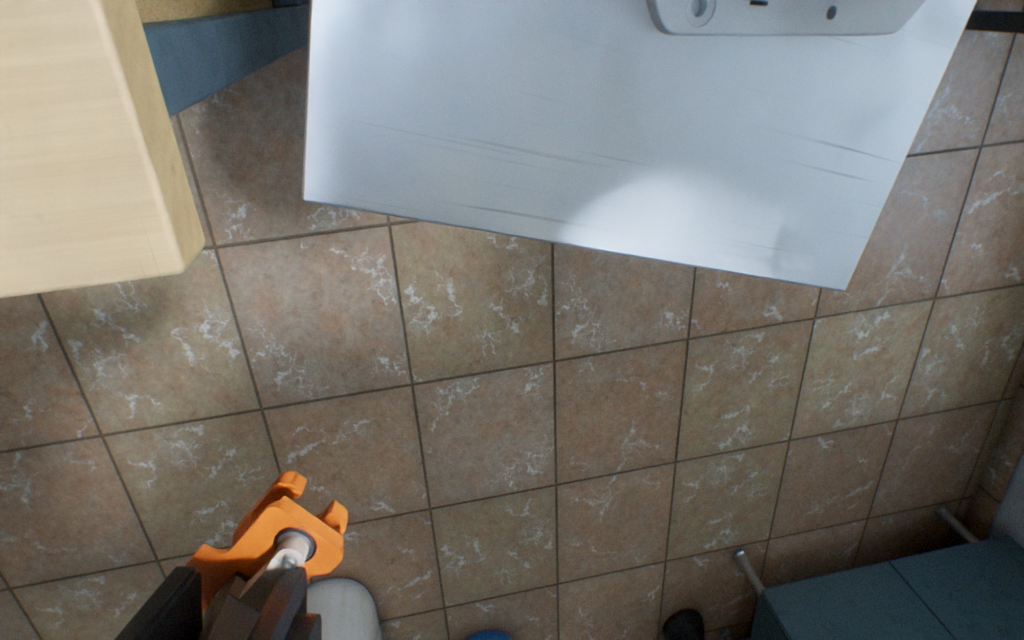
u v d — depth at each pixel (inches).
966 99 46.16
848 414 59.01
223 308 43.06
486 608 62.18
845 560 69.47
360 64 10.94
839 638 53.58
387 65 11.02
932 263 52.59
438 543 56.93
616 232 13.33
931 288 53.82
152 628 5.86
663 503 59.94
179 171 8.54
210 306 42.83
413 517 54.95
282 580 6.66
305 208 40.98
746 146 12.97
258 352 45.04
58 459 46.04
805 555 67.73
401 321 46.00
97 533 49.64
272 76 37.09
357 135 11.47
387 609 59.66
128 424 45.77
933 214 50.32
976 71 45.27
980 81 45.70
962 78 45.32
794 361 54.75
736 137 12.84
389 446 50.96
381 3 10.57
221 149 38.41
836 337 54.38
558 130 12.10
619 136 12.38
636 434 55.27
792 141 13.11
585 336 49.56
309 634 6.30
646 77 11.95
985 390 60.97
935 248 51.92
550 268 46.25
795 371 55.31
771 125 12.86
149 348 43.40
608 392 52.55
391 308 45.38
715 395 54.88
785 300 51.54
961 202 50.28
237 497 50.52
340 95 11.10
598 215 13.07
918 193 49.15
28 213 7.64
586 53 11.54
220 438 47.73
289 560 6.83
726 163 13.06
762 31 11.59
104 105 7.26
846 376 56.72
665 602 67.00
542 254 45.62
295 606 6.61
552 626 65.36
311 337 45.26
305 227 41.55
